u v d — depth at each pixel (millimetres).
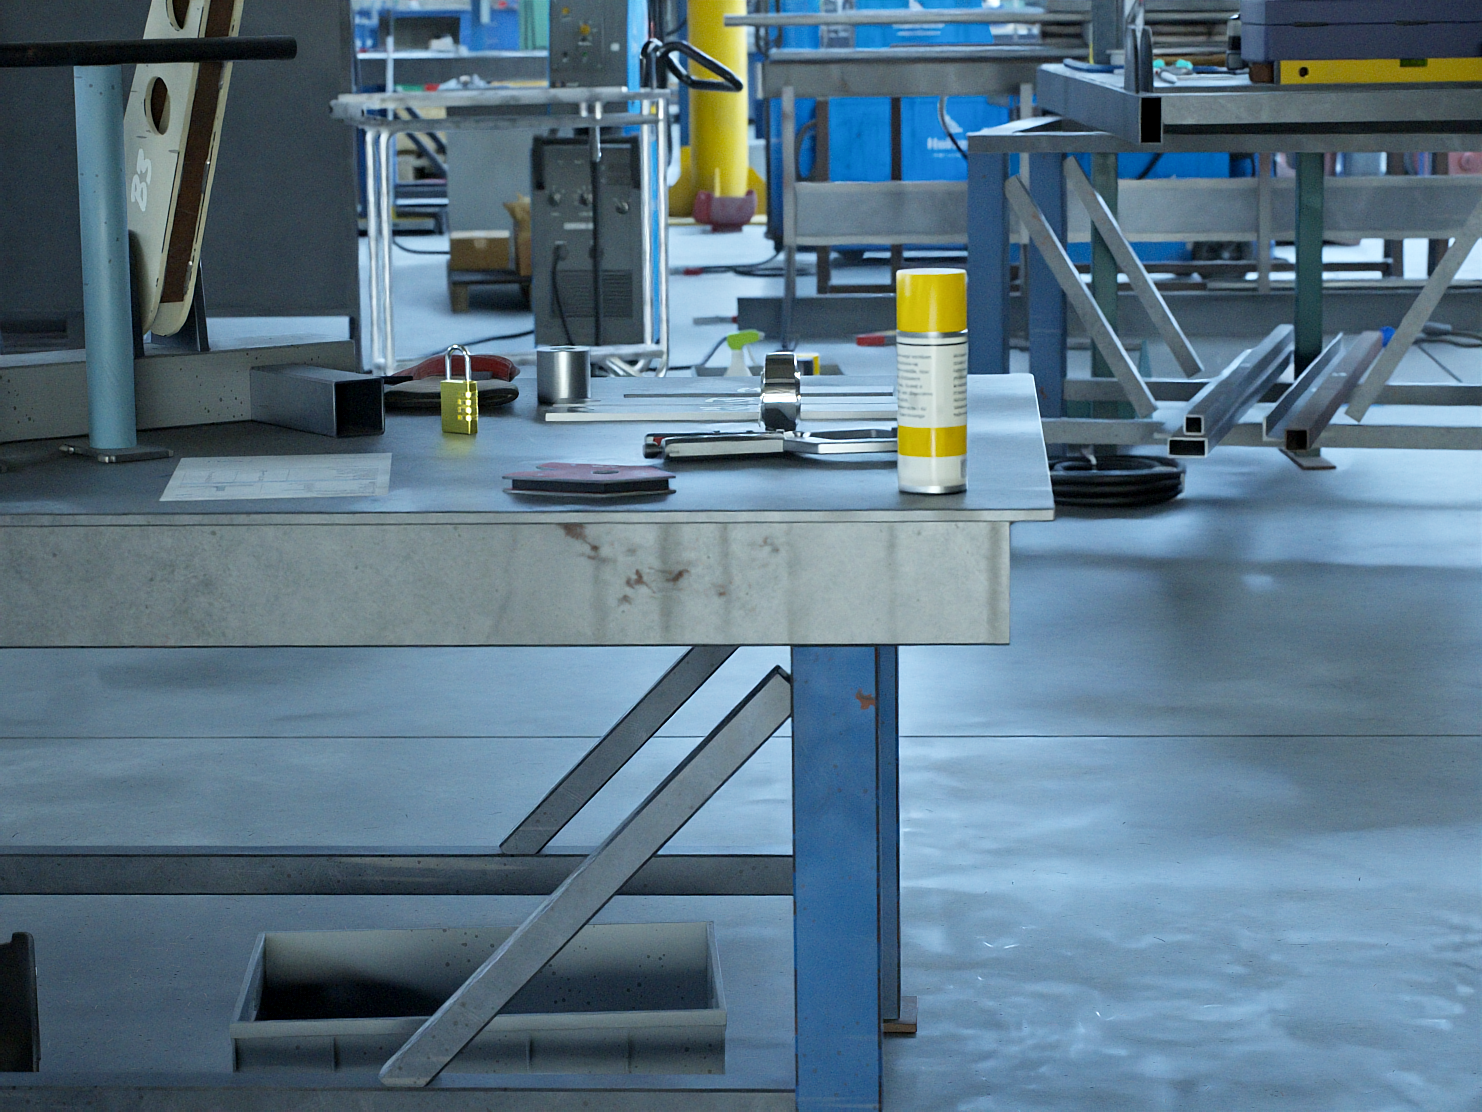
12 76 10081
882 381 4326
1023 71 12545
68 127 10094
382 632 3409
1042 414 9025
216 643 3420
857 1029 3444
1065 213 8991
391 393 4116
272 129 10063
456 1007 3483
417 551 3395
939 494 3412
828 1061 3450
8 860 4437
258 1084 3512
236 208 10103
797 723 3401
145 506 3406
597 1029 3756
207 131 3860
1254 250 14033
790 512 3329
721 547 3379
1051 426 8226
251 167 10082
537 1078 3518
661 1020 3754
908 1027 4370
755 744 3427
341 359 4079
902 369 3406
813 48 15330
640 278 11527
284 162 10075
